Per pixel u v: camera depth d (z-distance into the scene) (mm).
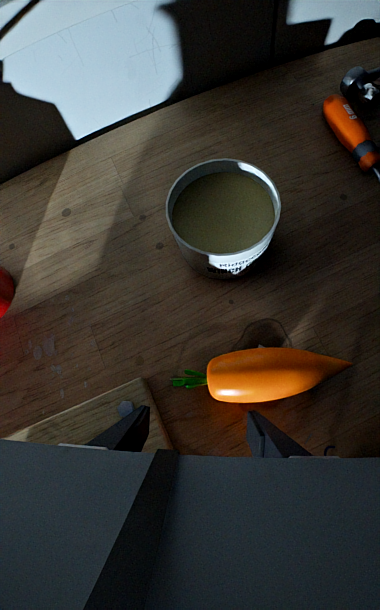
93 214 332
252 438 130
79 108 333
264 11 305
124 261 312
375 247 287
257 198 264
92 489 52
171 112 361
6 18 207
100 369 285
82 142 376
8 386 290
